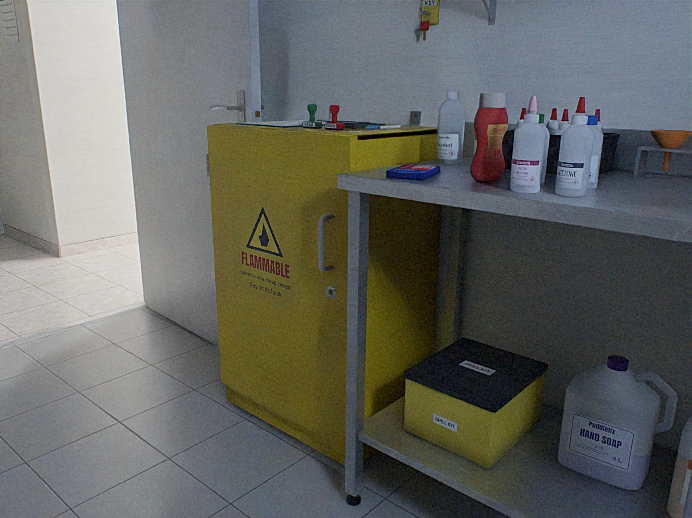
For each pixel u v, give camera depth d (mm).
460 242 1732
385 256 1619
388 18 1798
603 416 1300
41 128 3650
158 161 2593
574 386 1342
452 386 1417
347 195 1461
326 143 1472
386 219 1589
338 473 1710
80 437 1874
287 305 1704
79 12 3650
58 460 1758
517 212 1059
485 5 1539
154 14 2380
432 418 1460
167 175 2559
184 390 2172
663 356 1464
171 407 2056
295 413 1785
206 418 1989
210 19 2109
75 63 3691
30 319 2823
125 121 4013
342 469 1729
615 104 1419
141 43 2501
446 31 1678
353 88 1945
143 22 2455
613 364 1304
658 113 1361
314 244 1577
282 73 2150
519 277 1683
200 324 2602
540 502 1270
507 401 1370
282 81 2159
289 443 1853
